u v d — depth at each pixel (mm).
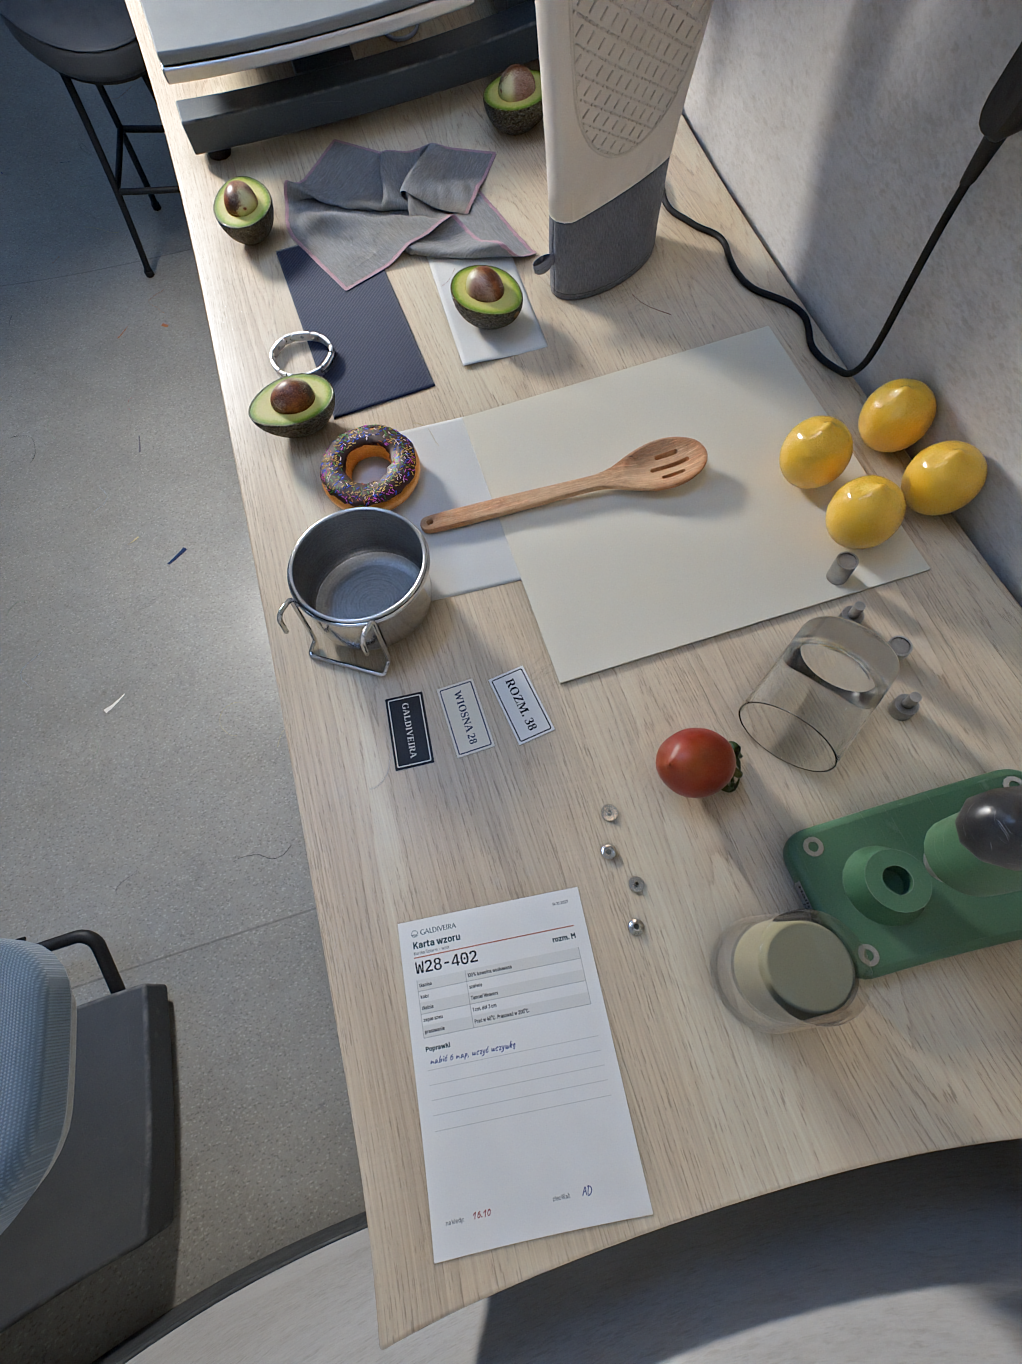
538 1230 491
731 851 580
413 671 672
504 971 557
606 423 772
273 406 765
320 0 916
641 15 669
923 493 653
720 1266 563
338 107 1000
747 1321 492
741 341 802
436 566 718
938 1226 552
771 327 811
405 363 835
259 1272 1085
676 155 943
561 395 793
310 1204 1185
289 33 905
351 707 662
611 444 760
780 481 721
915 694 591
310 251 928
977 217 614
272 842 1435
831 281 783
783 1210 625
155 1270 1180
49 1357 1168
